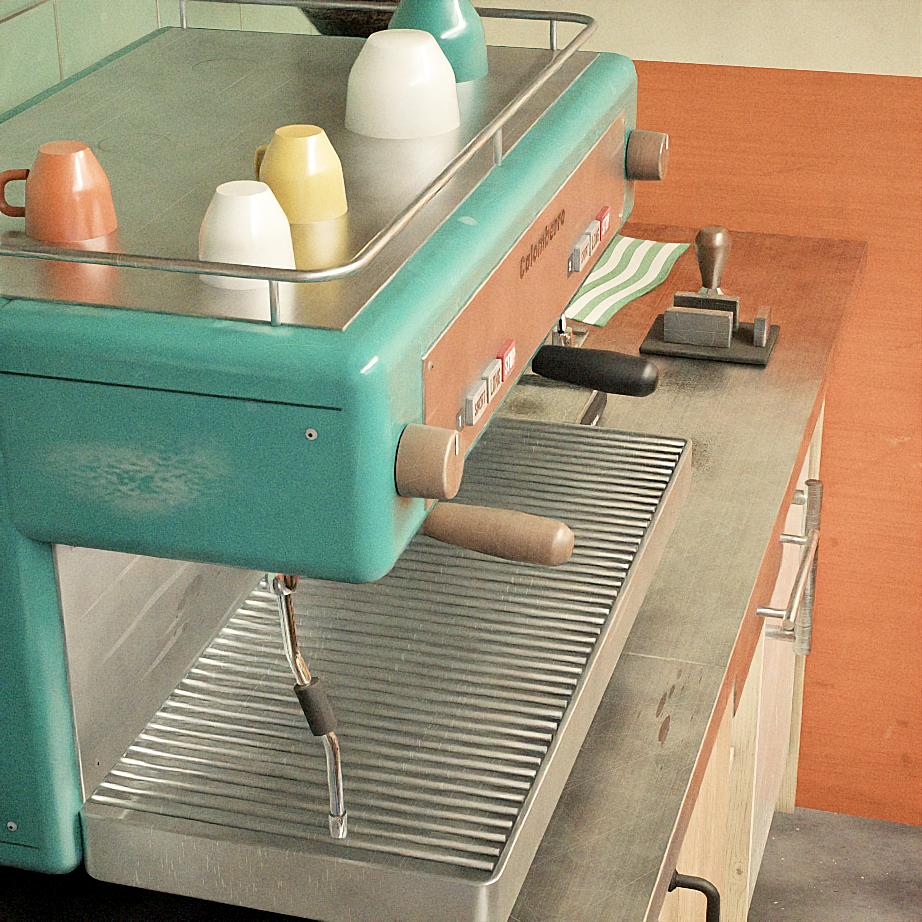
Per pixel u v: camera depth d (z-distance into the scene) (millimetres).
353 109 1438
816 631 2851
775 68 2530
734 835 2384
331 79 1579
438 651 1451
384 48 1419
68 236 1229
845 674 2867
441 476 1107
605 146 1555
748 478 1956
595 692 1456
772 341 2259
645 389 1556
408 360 1116
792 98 2540
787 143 2566
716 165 2605
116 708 1313
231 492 1124
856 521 2761
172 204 1296
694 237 2609
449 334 1184
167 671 1389
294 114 1488
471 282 1226
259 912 1357
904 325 2623
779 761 2778
